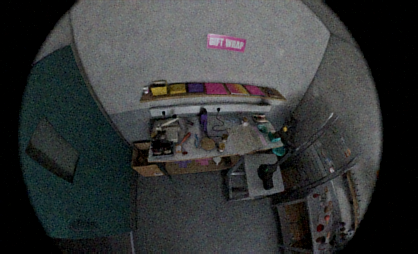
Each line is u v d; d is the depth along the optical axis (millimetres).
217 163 1596
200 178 1750
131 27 441
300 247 522
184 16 473
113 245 787
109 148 1024
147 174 1604
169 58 754
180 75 907
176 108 1160
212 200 1526
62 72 257
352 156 371
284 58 752
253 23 510
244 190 1618
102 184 779
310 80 928
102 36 388
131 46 576
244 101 1252
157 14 417
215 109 1234
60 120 340
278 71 896
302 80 953
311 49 550
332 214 412
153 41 600
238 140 1150
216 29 584
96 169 742
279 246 834
